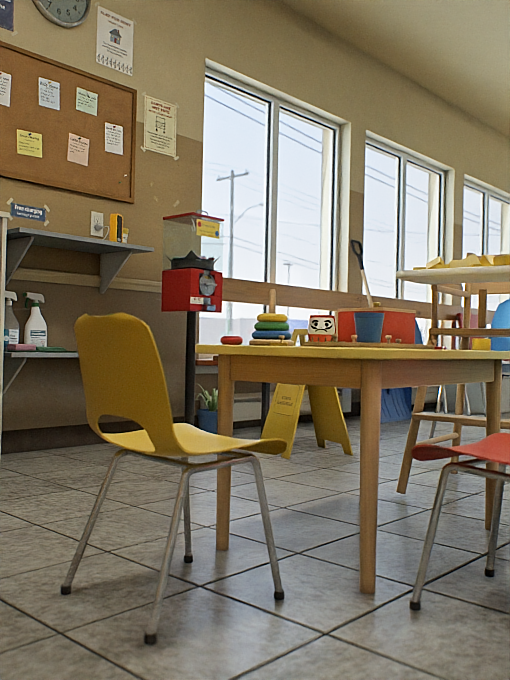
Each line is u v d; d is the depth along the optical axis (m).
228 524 1.654
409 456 2.265
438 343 6.102
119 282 3.393
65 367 3.190
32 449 3.063
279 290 4.242
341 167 4.929
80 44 3.233
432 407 5.805
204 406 3.801
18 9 3.000
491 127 6.622
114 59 3.376
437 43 4.829
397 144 5.381
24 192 3.029
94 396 1.308
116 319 1.190
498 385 1.881
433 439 2.426
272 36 4.249
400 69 5.293
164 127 3.616
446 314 5.880
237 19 4.018
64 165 3.162
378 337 1.860
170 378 3.663
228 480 1.651
